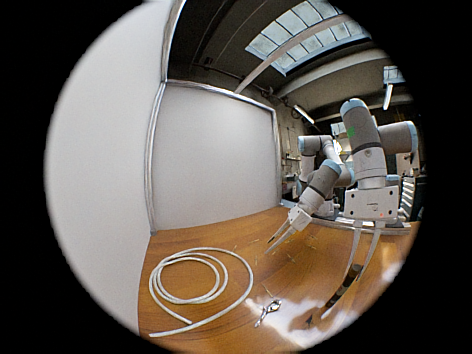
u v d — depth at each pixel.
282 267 0.230
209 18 0.594
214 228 0.526
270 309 0.094
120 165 0.186
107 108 0.092
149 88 0.288
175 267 0.223
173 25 0.116
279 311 0.088
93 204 0.073
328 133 4.025
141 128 0.321
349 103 0.105
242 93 2.441
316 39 0.819
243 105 0.737
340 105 2.560
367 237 0.178
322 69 1.364
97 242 0.055
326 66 1.243
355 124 0.097
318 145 0.398
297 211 0.243
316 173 0.253
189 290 0.150
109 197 0.127
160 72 0.341
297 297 0.112
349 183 0.244
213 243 0.388
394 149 0.056
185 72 1.672
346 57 0.690
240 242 0.397
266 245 0.361
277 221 0.574
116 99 0.112
